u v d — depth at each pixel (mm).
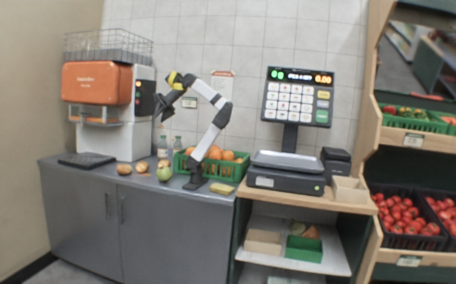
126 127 1536
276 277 1473
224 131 1724
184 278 1300
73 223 1428
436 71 1286
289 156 1381
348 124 1540
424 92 1357
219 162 1393
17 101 1232
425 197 1265
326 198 1087
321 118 1293
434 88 1329
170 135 1816
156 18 1704
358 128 1504
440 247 912
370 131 1266
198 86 1201
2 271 1158
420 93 1366
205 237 1227
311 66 1536
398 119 1155
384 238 960
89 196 1358
